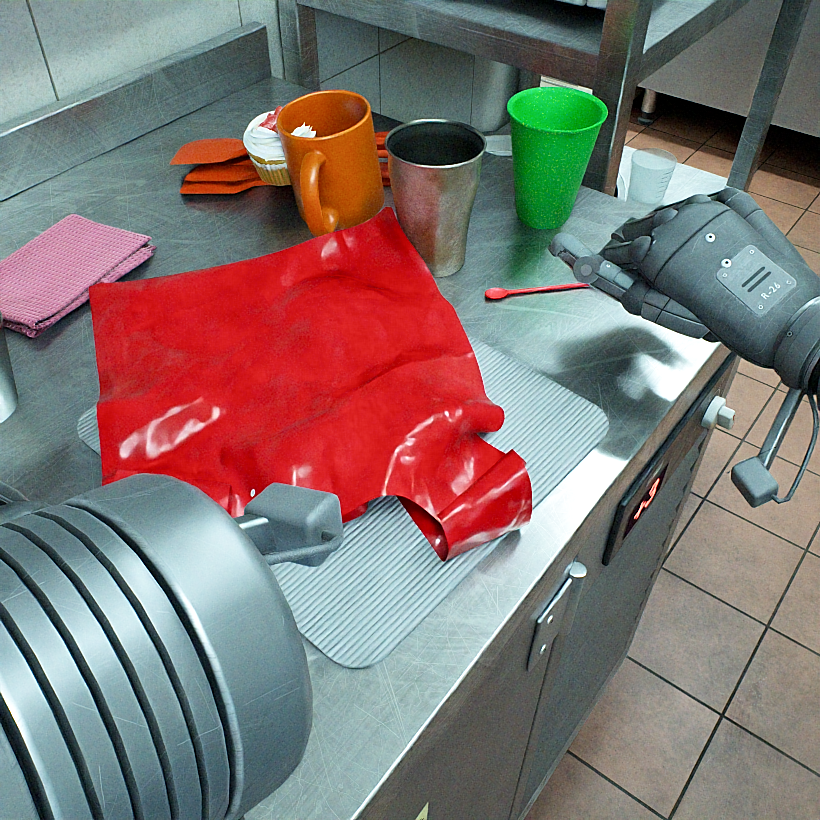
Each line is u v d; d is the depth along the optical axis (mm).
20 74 764
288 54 1002
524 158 697
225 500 441
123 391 572
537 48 794
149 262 710
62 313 647
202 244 730
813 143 2659
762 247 535
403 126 656
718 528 1557
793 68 2279
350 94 716
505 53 818
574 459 543
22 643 124
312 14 976
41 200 782
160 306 641
